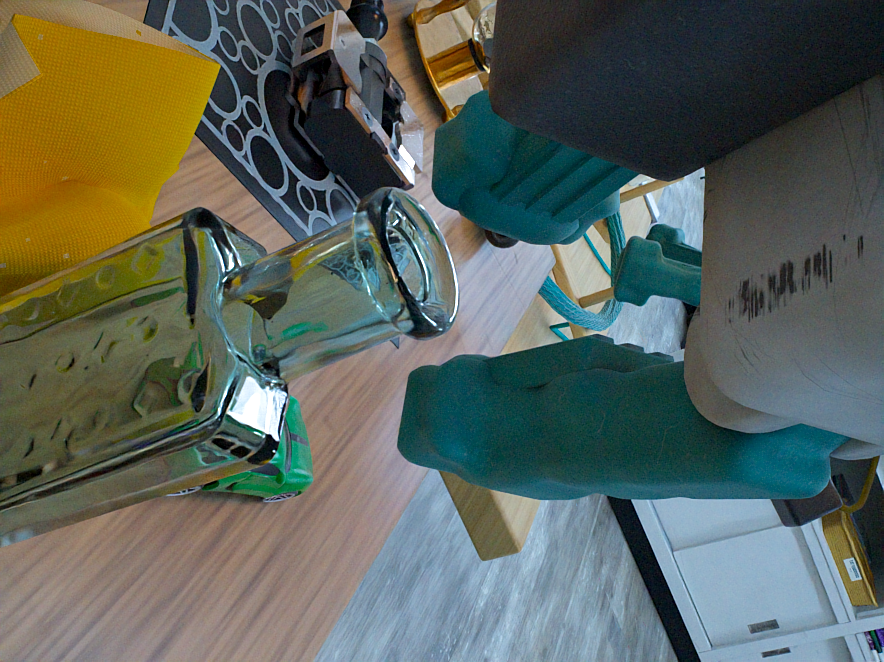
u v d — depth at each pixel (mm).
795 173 91
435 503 2580
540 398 149
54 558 243
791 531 3574
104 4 327
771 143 94
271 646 302
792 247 89
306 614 322
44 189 262
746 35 81
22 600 232
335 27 407
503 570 2804
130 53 262
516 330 942
